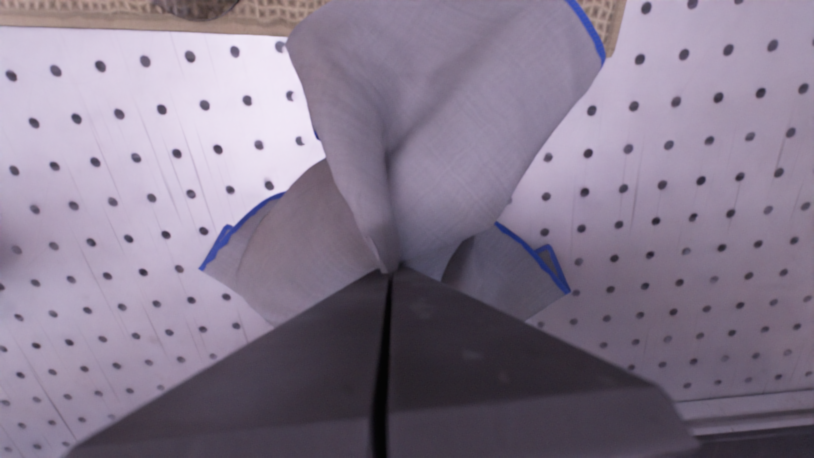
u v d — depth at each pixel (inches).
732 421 10.47
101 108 7.46
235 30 6.89
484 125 5.03
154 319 9.42
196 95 7.41
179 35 7.00
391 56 5.91
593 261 9.12
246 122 7.64
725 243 9.03
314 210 5.42
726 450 9.27
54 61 7.11
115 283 9.00
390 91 5.83
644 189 8.44
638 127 7.90
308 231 5.29
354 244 4.93
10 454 11.13
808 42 7.35
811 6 7.10
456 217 5.21
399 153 5.39
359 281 3.71
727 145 8.10
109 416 10.71
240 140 7.77
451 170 5.10
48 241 8.53
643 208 8.62
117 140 7.71
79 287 9.01
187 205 8.29
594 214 8.64
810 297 9.76
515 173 5.37
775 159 8.25
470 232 5.37
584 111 7.74
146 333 9.58
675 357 10.38
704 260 9.20
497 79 4.91
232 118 7.60
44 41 6.98
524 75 4.87
